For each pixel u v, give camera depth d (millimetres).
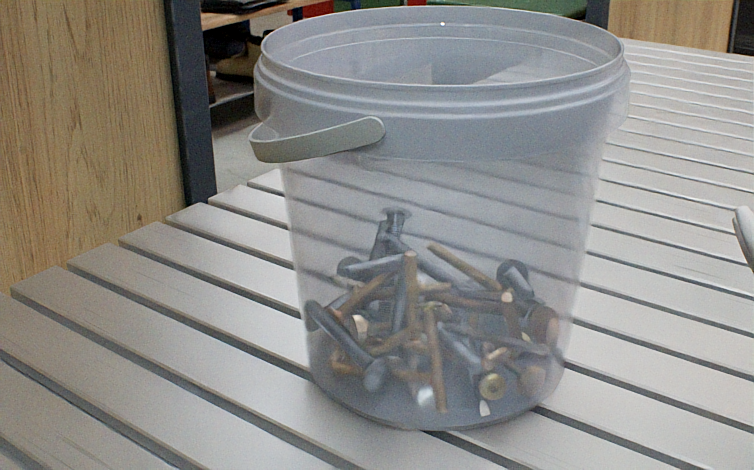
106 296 621
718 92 1089
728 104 1040
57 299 618
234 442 468
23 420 487
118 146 866
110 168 864
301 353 549
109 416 496
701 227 722
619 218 732
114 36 829
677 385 508
